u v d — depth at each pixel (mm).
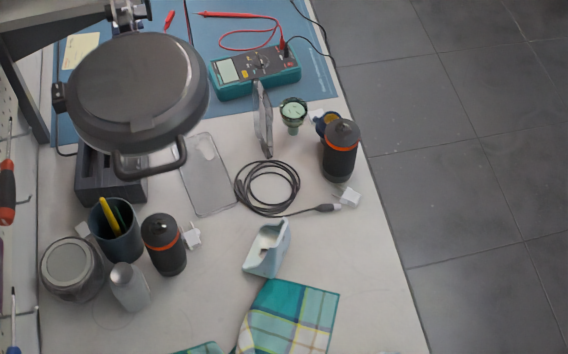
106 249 960
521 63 2482
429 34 2570
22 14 894
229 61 1207
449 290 1930
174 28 1317
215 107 1193
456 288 1934
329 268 1007
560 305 1888
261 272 971
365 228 1047
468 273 1962
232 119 1178
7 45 938
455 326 1862
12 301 724
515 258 1988
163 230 906
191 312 965
